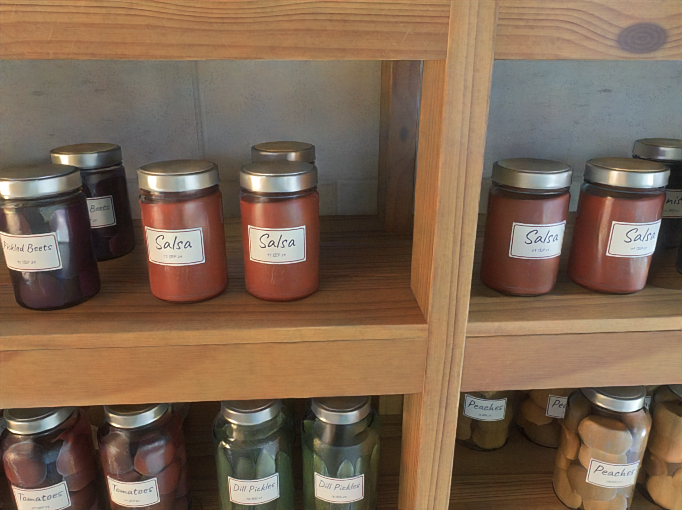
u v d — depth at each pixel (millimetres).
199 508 686
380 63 772
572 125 823
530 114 813
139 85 763
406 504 628
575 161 844
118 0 387
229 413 594
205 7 393
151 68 756
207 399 515
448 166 445
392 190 729
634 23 415
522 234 527
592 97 809
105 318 508
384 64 722
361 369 514
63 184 494
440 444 550
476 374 524
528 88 798
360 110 795
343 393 522
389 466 756
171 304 537
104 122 778
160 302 541
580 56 422
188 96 772
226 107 782
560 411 759
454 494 708
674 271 618
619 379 537
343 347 504
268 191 496
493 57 417
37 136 779
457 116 431
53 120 772
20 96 758
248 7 394
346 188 836
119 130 783
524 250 532
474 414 758
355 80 779
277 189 495
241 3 393
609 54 422
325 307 531
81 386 501
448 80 420
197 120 787
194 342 490
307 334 495
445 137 436
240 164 813
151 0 389
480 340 510
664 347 526
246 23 398
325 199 841
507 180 522
